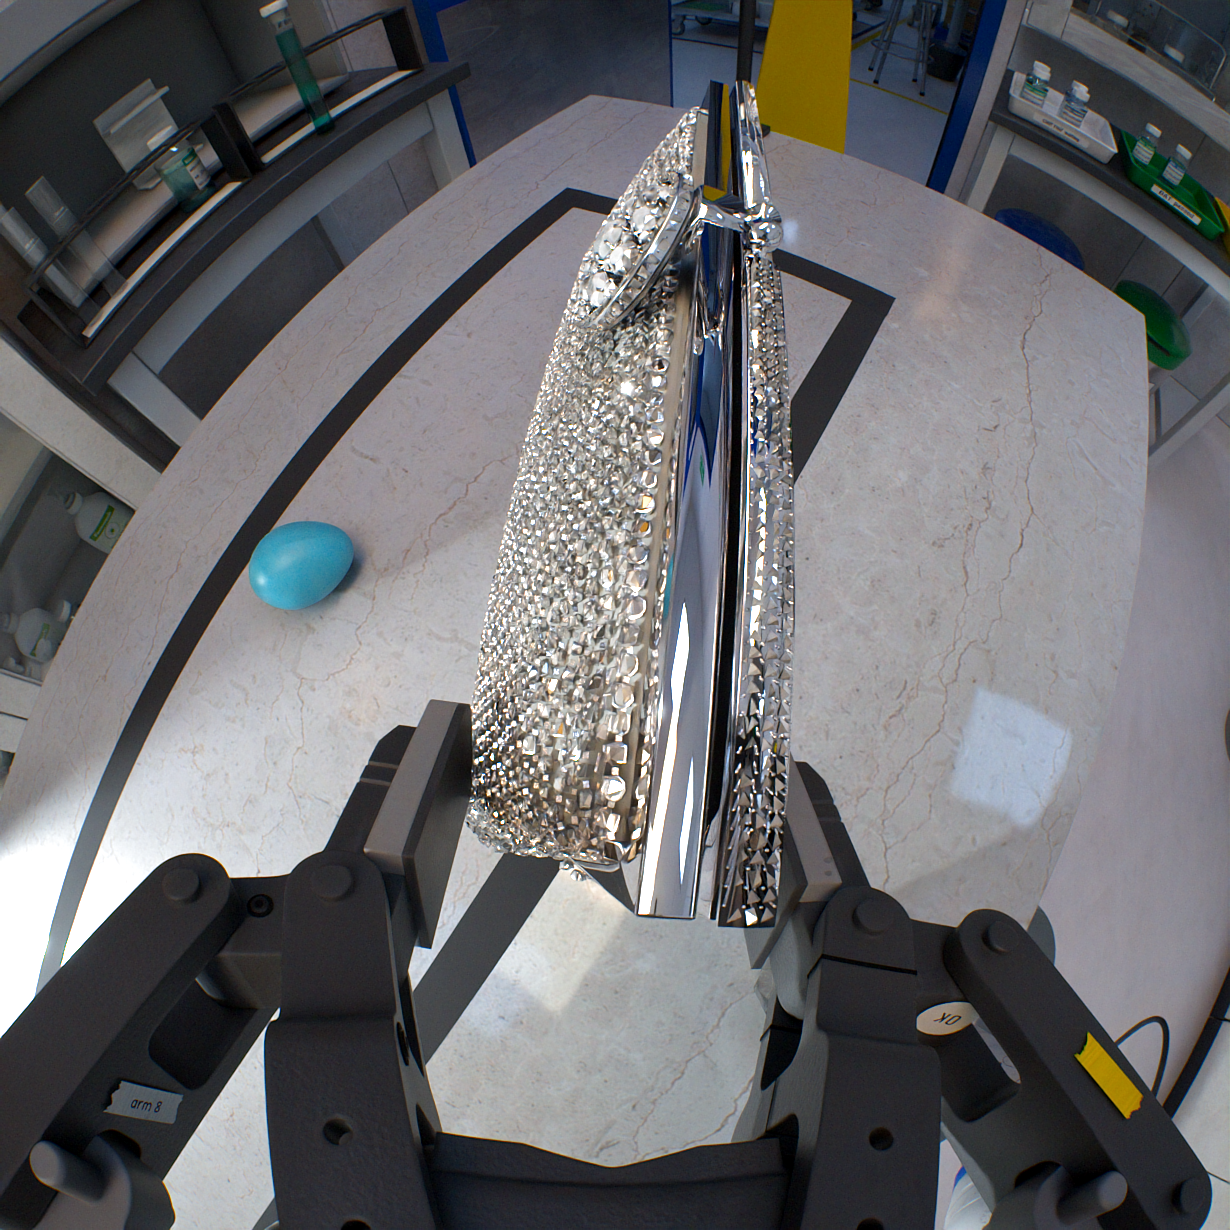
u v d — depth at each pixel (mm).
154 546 403
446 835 82
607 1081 269
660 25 1090
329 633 366
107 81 309
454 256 482
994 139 689
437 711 90
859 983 52
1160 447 994
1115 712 1002
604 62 1061
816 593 355
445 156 594
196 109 482
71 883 310
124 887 311
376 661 358
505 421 409
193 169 372
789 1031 63
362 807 73
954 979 55
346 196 937
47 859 317
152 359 423
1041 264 457
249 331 942
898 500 372
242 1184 228
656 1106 262
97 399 695
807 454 386
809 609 352
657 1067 271
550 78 976
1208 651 1016
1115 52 459
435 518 387
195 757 343
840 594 353
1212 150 526
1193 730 961
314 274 1002
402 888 63
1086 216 990
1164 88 444
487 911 306
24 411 344
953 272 448
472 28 713
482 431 408
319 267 1002
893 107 1869
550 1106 264
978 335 420
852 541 364
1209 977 745
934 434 388
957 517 366
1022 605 343
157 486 425
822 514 371
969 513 366
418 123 522
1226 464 1185
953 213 484
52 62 201
